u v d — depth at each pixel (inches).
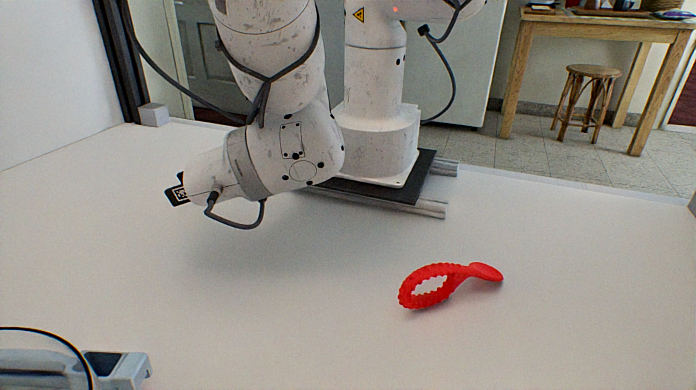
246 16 11.24
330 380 12.79
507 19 114.40
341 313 15.22
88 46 28.12
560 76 116.74
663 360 13.78
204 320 14.79
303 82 12.85
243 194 15.82
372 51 19.58
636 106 114.19
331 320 14.92
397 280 16.87
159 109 31.03
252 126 15.78
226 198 16.11
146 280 16.54
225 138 15.75
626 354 13.95
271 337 14.19
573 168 91.72
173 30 71.30
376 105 20.89
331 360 13.43
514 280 17.05
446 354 13.75
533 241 19.49
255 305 15.48
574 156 97.52
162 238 19.01
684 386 12.96
